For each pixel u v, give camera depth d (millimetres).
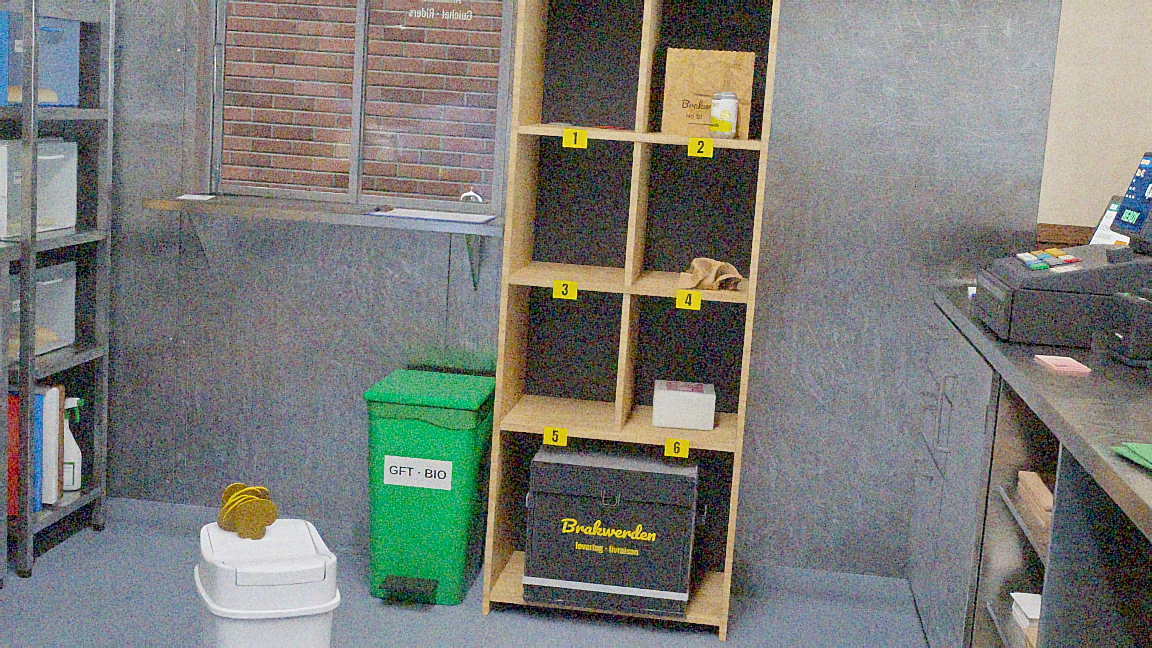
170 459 4321
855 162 3944
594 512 3727
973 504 3023
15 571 3933
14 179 3806
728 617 3947
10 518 3932
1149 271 2940
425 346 4171
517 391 4014
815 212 3976
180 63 4149
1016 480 2954
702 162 3983
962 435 3248
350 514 4272
